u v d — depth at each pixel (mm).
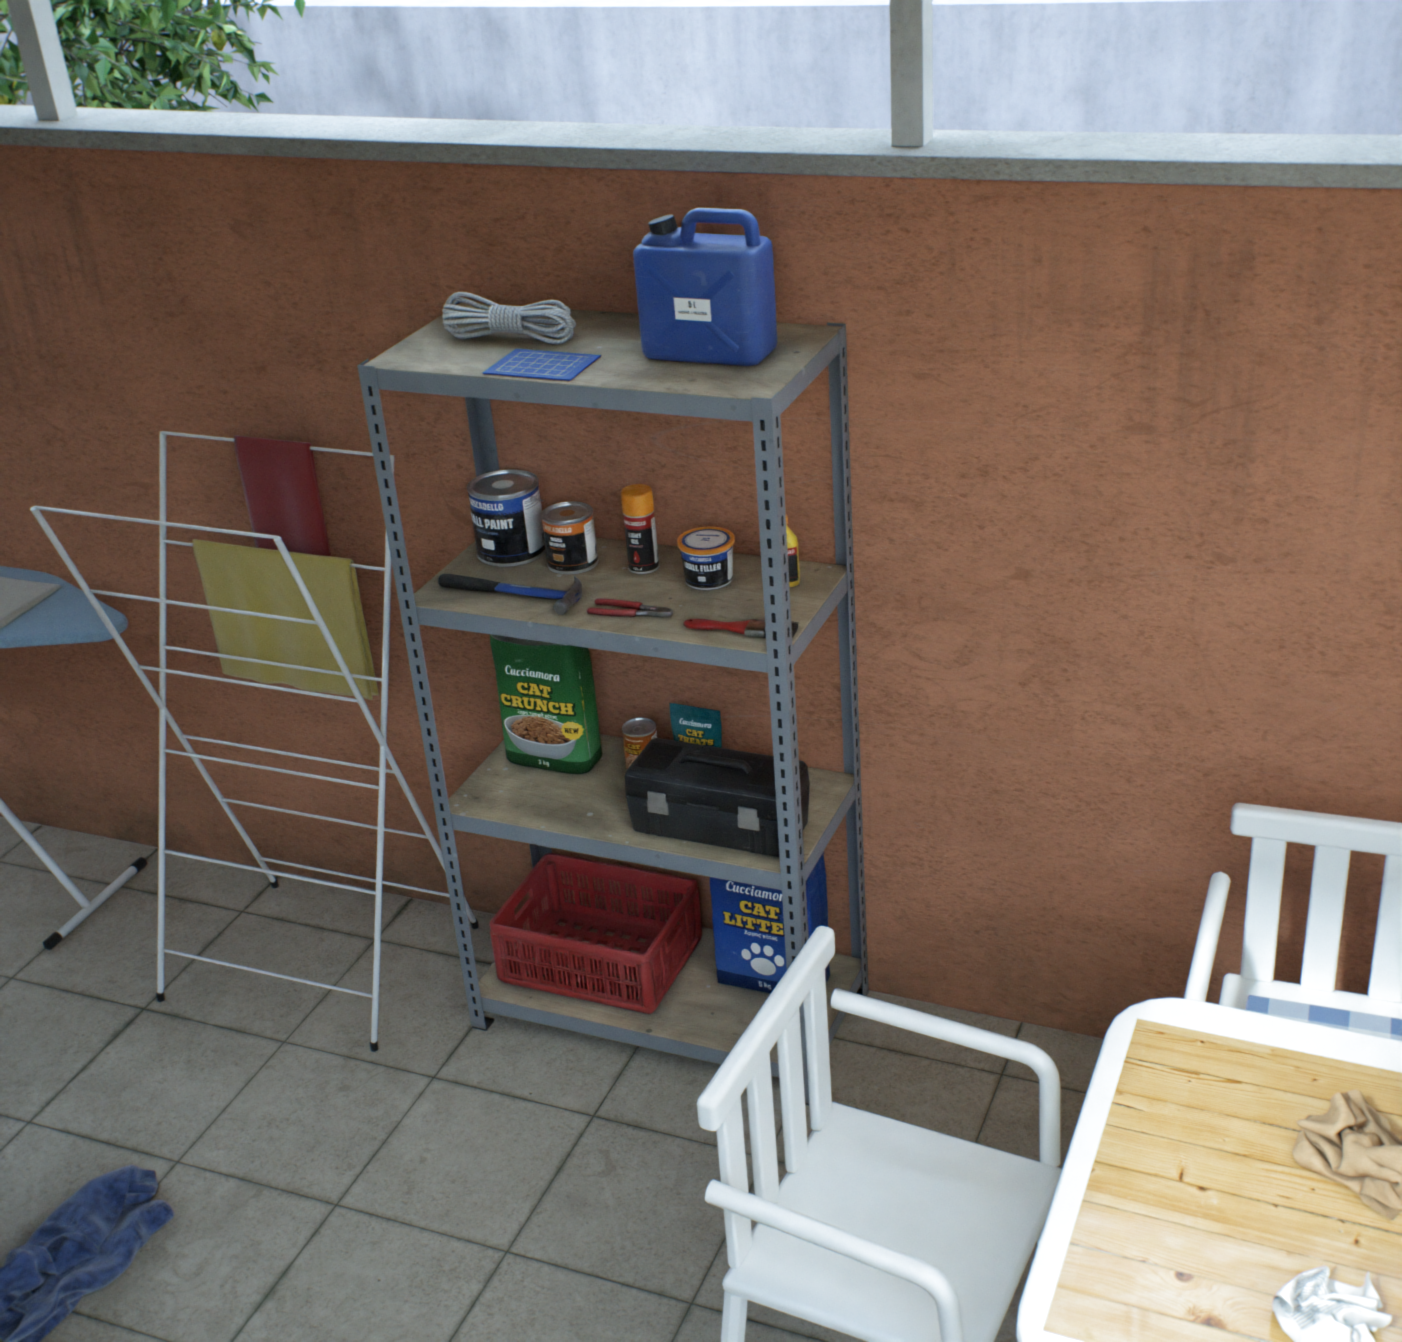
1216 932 3330
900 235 3342
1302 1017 3387
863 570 3716
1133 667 3586
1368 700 3432
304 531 4112
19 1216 3838
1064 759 3750
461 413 3913
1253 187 3069
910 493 3589
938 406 3477
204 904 4760
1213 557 3412
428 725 3835
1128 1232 2642
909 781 3927
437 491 4041
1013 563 3577
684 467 3762
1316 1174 2716
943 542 3614
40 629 4243
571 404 3312
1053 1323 2512
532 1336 3462
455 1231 3705
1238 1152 2764
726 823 3712
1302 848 3638
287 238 3868
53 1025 4375
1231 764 3607
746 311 3246
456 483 4009
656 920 4334
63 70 3999
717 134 3491
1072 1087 3939
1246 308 3168
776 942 4032
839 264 3415
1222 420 3279
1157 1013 3047
